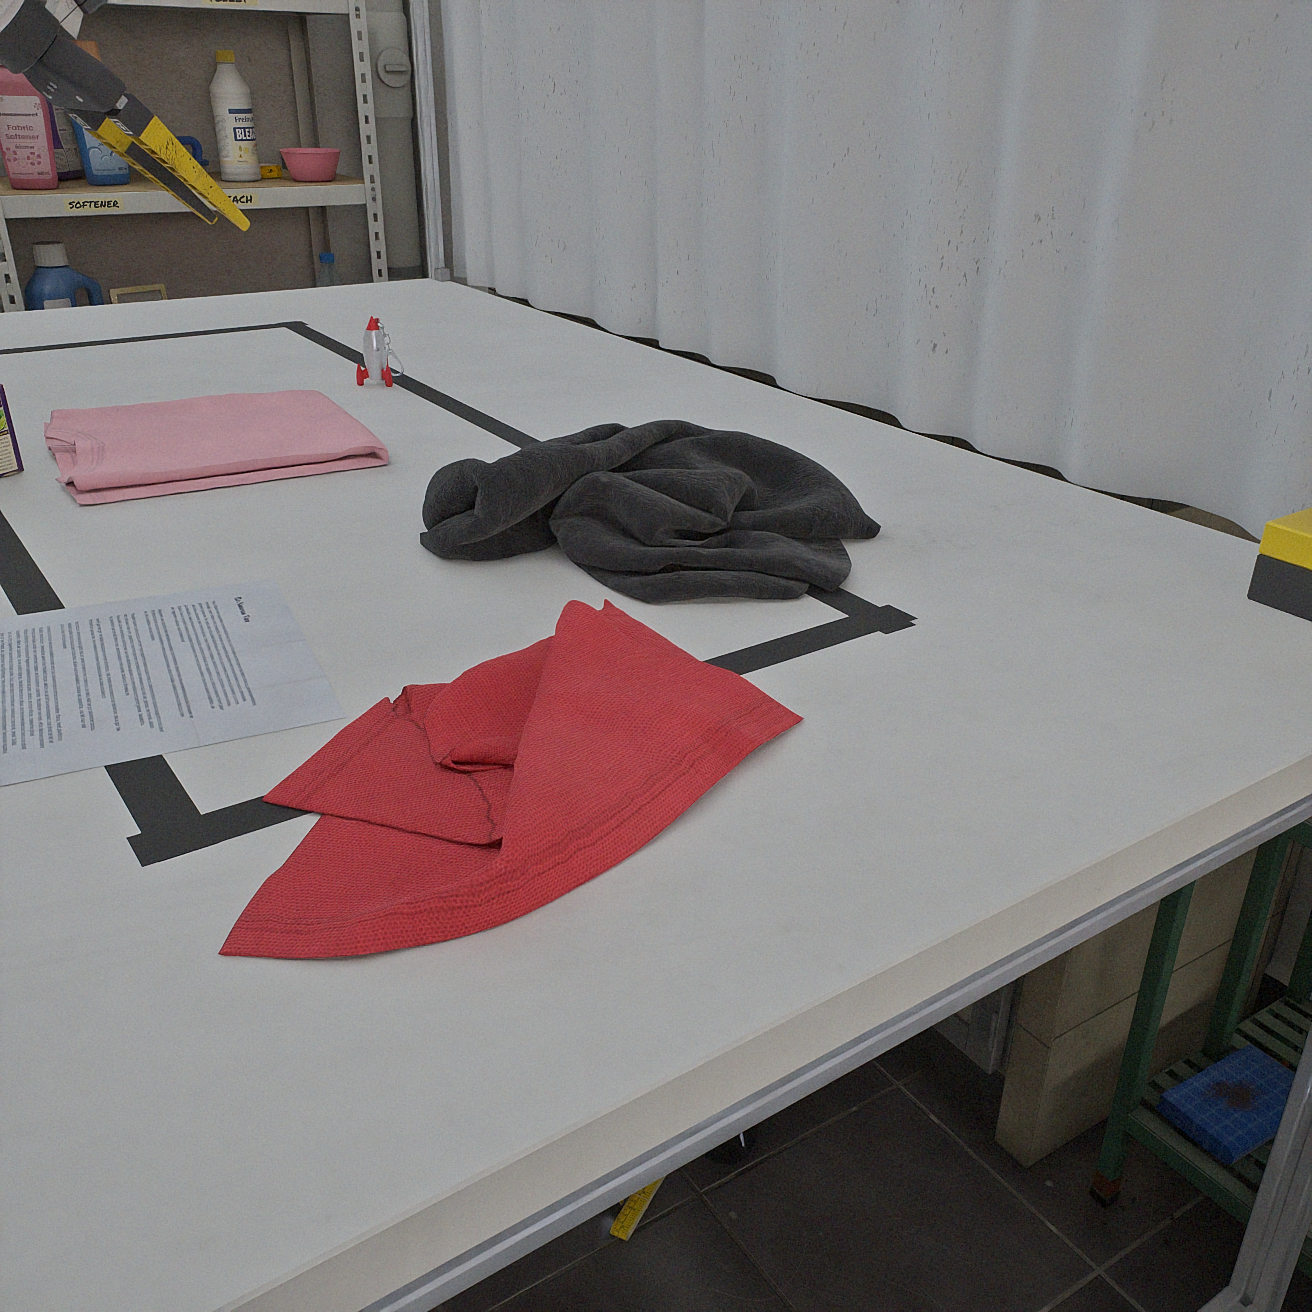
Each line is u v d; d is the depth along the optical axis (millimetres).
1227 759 626
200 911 504
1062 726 654
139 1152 395
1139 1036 1267
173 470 972
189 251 2969
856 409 1315
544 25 1532
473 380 1320
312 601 787
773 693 683
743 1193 1376
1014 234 1021
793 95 1194
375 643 733
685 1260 1300
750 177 1306
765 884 525
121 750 617
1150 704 678
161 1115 409
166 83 2813
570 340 1509
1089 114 957
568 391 1284
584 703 614
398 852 538
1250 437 918
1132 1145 1448
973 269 1087
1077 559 872
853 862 541
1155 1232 1344
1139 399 971
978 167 1055
